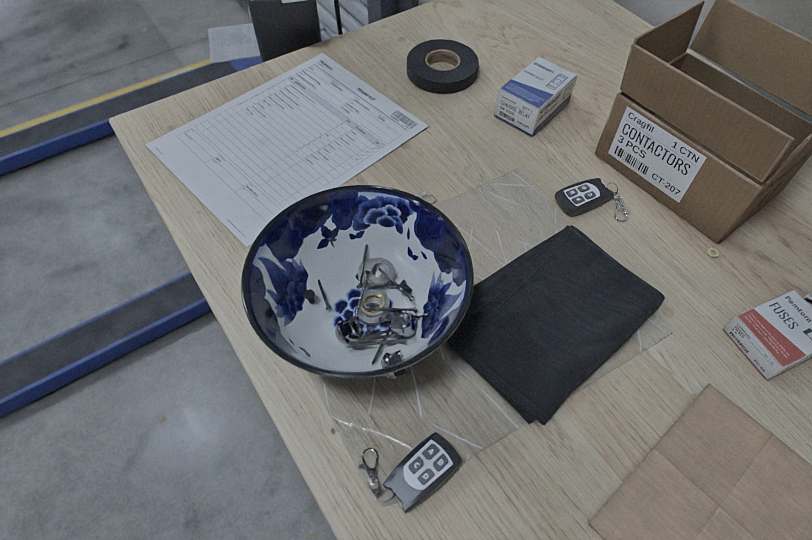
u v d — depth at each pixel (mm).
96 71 2197
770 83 605
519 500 455
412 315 500
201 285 570
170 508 1279
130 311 1498
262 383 509
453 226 501
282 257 514
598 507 453
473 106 738
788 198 652
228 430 1385
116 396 1431
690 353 534
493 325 536
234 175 658
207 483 1312
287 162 672
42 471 1322
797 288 579
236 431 1384
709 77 653
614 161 668
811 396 511
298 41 828
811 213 639
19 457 1339
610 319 539
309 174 661
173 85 2048
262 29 799
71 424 1387
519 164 677
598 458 475
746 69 617
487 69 785
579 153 690
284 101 737
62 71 2194
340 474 464
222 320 547
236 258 590
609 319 539
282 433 484
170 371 1473
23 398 1378
